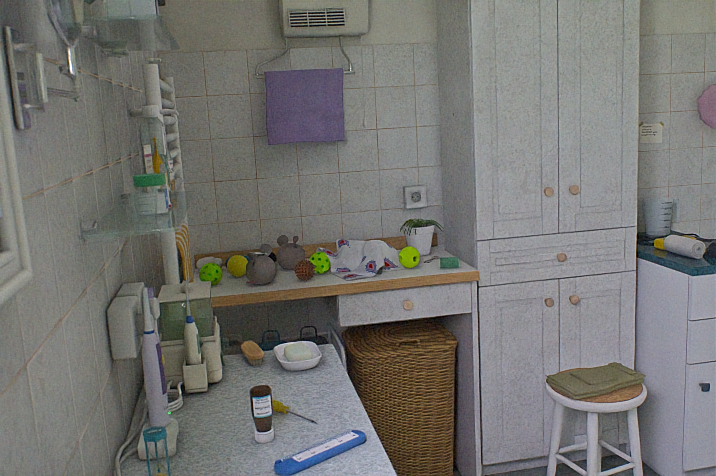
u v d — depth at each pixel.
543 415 2.509
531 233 2.379
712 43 2.796
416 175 2.655
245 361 1.455
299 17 2.372
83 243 0.962
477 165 2.301
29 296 0.692
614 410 2.091
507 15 2.239
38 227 0.747
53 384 0.750
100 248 1.081
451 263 2.313
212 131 2.486
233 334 2.504
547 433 2.522
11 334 0.628
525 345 2.449
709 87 2.778
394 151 2.623
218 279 2.247
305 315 2.664
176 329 1.405
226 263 2.455
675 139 2.836
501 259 2.377
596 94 2.342
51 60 0.872
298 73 2.399
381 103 2.583
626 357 2.532
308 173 2.576
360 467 0.994
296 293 2.159
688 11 2.762
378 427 2.370
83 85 1.058
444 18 2.470
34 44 0.694
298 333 2.671
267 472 0.995
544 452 2.533
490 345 2.420
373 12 2.530
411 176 2.652
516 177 2.338
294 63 2.500
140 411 1.230
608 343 2.511
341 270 2.350
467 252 2.449
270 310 2.635
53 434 0.732
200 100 2.460
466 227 2.436
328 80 2.423
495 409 2.465
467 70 2.287
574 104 2.330
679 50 2.774
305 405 1.218
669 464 2.443
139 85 1.787
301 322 2.666
